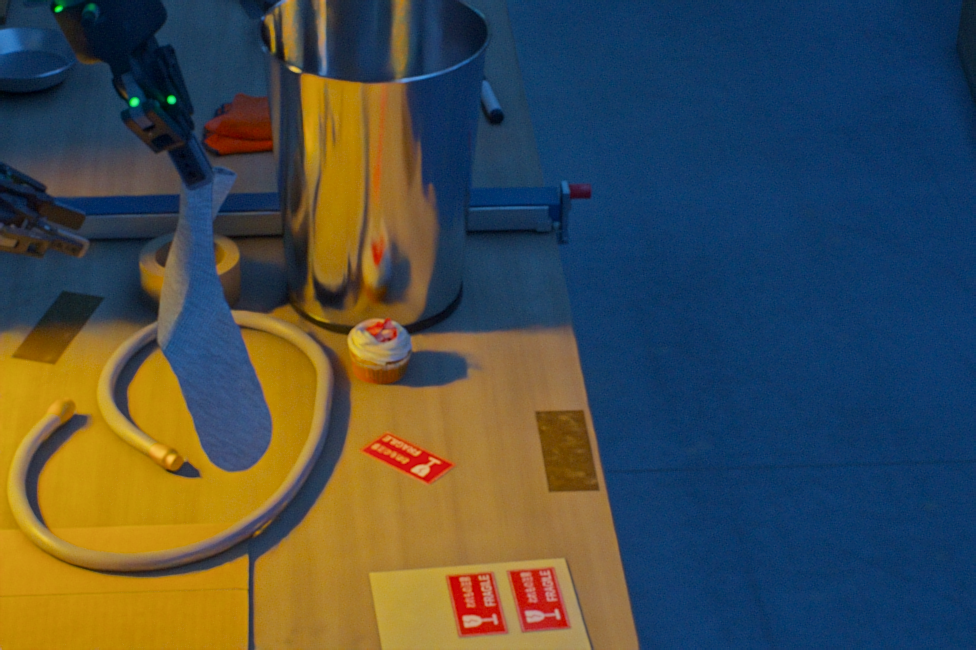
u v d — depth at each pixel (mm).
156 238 2601
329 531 2240
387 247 2467
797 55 4998
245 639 2097
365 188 2423
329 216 2454
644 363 3972
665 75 4903
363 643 2103
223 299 1854
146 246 2586
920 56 5008
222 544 2193
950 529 3596
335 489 2298
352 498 2286
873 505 3644
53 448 2346
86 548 2178
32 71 3024
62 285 2609
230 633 2103
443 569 2192
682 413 3847
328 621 2128
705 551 3538
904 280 4220
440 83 2377
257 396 1916
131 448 2349
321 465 2331
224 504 2273
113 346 2506
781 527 3592
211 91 3019
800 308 4132
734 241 4325
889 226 4385
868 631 3386
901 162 4600
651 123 4718
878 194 4488
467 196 2515
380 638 2108
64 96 2999
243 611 2130
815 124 4729
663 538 3563
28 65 3038
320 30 2553
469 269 2656
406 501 2283
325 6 2544
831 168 4573
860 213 4424
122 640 2092
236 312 2535
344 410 2413
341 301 2513
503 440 2374
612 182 4506
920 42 5067
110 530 2227
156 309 2558
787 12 5182
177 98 1766
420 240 2477
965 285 4210
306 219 2476
